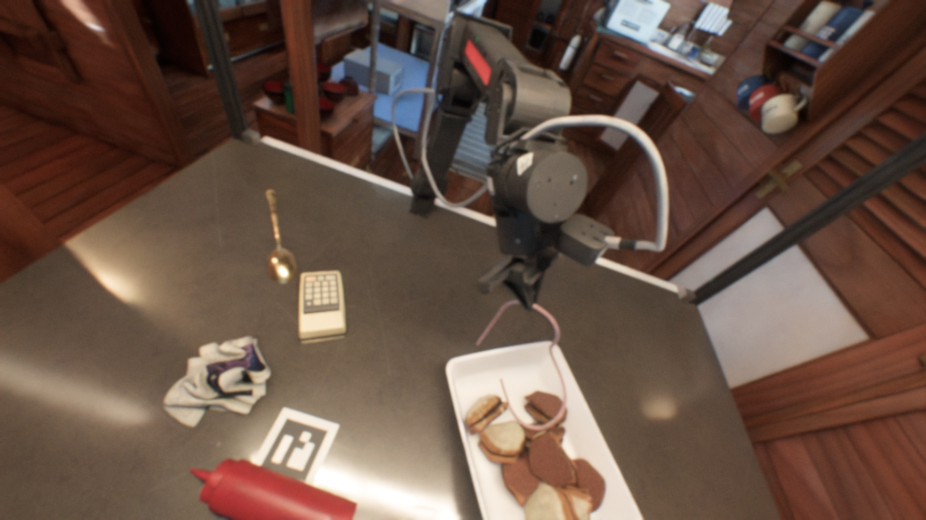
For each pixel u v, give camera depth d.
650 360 0.711
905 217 0.701
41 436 0.375
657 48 2.958
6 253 0.490
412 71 2.794
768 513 0.556
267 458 0.420
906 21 0.765
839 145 0.872
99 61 1.302
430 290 0.671
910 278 0.649
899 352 0.627
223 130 1.958
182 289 0.532
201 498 0.352
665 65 2.716
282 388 0.479
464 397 0.536
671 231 1.428
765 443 0.795
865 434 0.632
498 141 0.307
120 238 0.560
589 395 0.612
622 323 0.762
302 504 0.361
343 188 0.802
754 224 1.052
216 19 0.626
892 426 0.601
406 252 0.721
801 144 0.966
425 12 1.631
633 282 0.875
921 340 0.604
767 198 1.027
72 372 0.422
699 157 1.416
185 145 1.588
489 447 0.464
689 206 1.370
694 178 1.400
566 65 3.203
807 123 0.968
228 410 0.441
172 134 1.502
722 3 2.733
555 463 0.441
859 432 0.641
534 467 0.452
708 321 1.094
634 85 2.841
